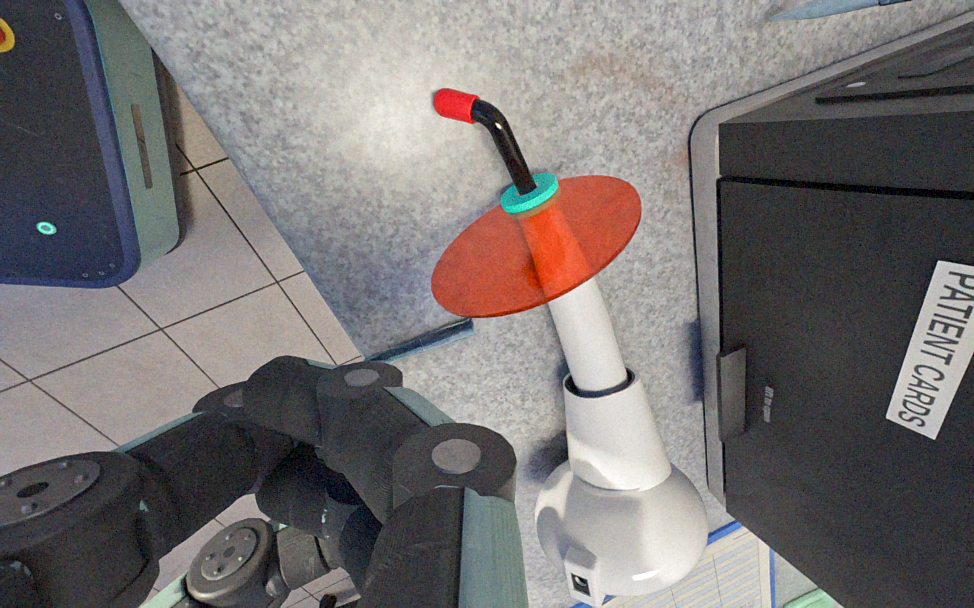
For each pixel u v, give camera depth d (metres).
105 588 0.079
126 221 0.684
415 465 0.072
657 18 0.162
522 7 0.148
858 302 0.153
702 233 0.204
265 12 0.129
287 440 0.119
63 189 0.644
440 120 0.157
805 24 0.180
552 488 0.224
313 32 0.135
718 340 0.228
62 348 0.976
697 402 0.276
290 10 0.131
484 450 0.078
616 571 0.181
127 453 0.091
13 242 0.657
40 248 0.669
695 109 0.183
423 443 0.079
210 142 0.878
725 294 0.205
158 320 1.004
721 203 0.182
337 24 0.135
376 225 0.167
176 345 1.043
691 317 0.239
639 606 0.375
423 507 0.063
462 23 0.145
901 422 0.162
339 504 0.103
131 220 0.689
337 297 0.176
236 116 0.139
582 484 0.212
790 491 0.236
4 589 0.064
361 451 0.084
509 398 0.227
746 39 0.176
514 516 0.066
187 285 0.987
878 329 0.152
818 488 0.217
